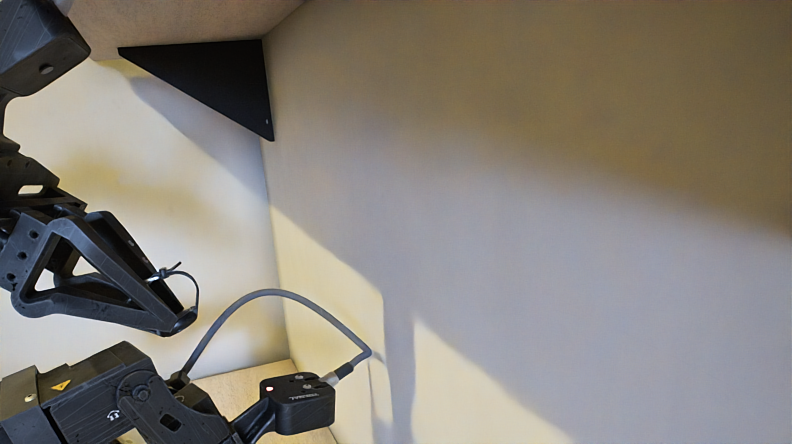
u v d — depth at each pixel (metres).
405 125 0.313
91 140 0.744
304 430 0.375
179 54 0.624
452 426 0.333
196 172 0.804
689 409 0.160
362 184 0.405
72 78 0.713
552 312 0.216
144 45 0.606
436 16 0.255
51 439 0.280
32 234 0.253
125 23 0.465
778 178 0.123
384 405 0.463
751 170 0.129
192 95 0.643
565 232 0.199
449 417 0.335
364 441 0.556
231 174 0.822
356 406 0.559
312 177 0.548
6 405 0.280
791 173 0.121
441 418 0.347
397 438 0.446
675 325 0.159
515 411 0.258
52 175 0.331
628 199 0.167
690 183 0.145
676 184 0.150
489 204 0.244
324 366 0.678
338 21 0.385
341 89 0.408
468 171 0.256
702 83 0.136
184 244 0.832
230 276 0.873
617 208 0.172
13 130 0.709
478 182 0.249
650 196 0.159
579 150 0.183
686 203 0.148
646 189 0.160
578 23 0.172
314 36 0.448
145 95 0.749
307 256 0.646
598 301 0.189
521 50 0.201
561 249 0.203
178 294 0.853
